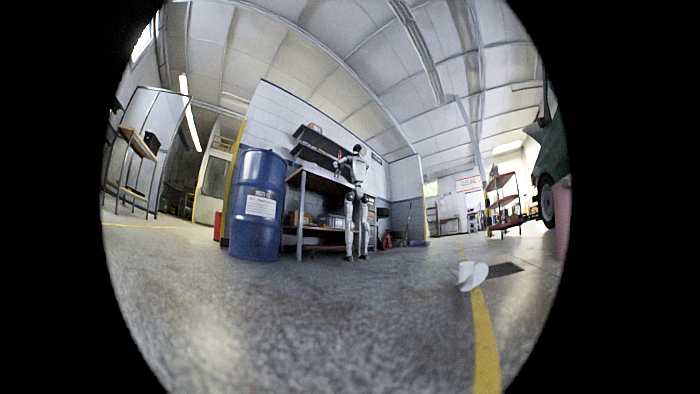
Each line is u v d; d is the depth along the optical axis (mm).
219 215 1458
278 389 99
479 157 2206
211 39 1255
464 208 5906
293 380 129
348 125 4989
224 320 221
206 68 1900
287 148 2029
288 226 1606
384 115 4319
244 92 3219
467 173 5925
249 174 1094
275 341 228
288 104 2115
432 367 116
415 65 2400
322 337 278
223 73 2337
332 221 1860
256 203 1075
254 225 1035
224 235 1264
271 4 1185
